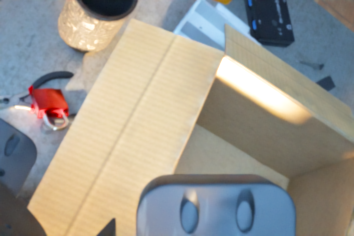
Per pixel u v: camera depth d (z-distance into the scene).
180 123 0.512
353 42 0.892
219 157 0.711
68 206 0.468
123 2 0.649
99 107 0.515
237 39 0.624
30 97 0.638
